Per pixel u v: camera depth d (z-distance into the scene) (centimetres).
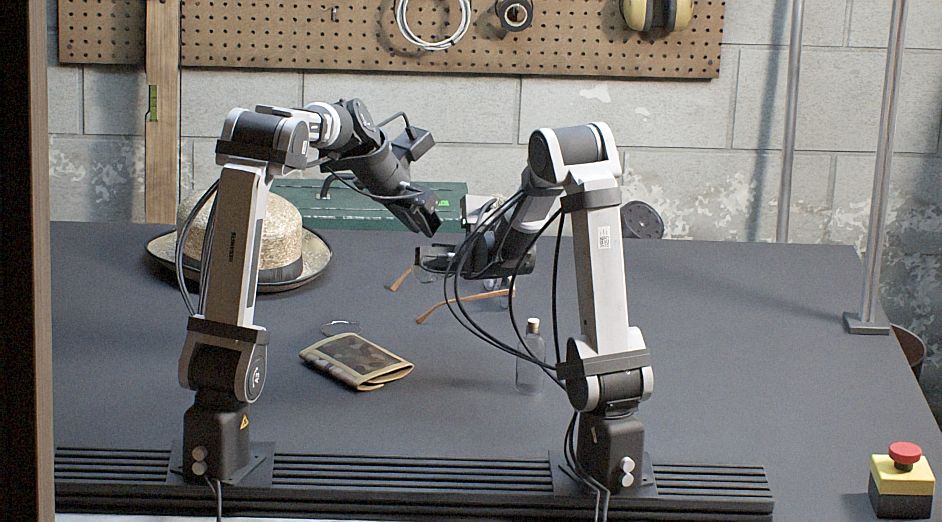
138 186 477.9
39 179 173.8
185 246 380.5
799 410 345.9
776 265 395.4
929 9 473.7
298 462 318.6
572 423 314.4
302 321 367.0
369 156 335.2
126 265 384.0
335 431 333.7
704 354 362.2
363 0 464.4
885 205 366.2
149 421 334.1
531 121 477.4
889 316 496.0
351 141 332.4
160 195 468.5
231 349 309.9
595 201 308.2
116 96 471.2
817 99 478.9
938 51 477.2
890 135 362.4
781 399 349.0
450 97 474.8
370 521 311.3
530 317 372.0
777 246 403.0
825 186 485.4
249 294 308.6
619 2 467.0
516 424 338.0
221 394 308.7
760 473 320.8
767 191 485.1
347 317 369.1
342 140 328.9
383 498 311.9
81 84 470.4
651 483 314.6
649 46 470.6
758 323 373.6
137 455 317.8
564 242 400.7
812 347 366.2
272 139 308.5
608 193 309.1
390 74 472.6
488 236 332.4
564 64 470.9
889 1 472.7
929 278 493.3
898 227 489.3
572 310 375.1
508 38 468.5
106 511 310.3
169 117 463.9
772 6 471.8
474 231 318.9
